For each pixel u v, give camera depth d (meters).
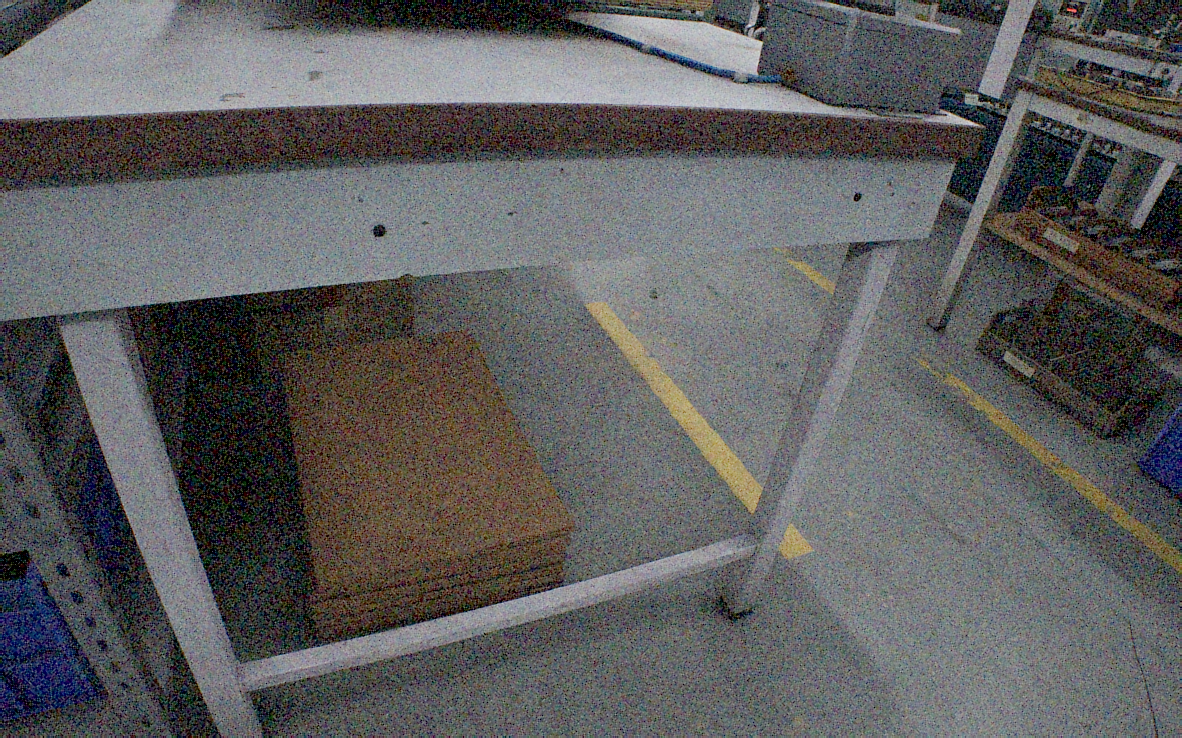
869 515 1.314
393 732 0.860
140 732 0.690
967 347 1.953
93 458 0.849
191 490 1.157
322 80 0.459
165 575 0.584
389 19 0.720
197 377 1.409
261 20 0.658
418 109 0.427
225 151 0.392
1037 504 1.390
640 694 0.952
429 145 0.443
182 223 0.415
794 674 1.002
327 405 1.194
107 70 0.442
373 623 0.976
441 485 1.071
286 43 0.563
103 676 0.624
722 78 0.631
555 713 0.914
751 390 1.630
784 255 2.336
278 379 1.435
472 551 0.971
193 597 0.611
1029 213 1.726
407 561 0.939
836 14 0.566
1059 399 1.727
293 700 0.875
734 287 2.078
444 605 1.012
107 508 0.890
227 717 0.729
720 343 1.794
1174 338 2.229
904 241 2.628
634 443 1.421
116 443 0.496
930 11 5.545
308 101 0.411
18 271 0.387
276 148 0.404
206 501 1.142
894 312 2.082
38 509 0.500
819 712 0.950
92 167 0.365
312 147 0.413
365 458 1.098
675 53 0.724
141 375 0.502
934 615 1.118
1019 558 1.249
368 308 1.440
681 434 1.463
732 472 1.379
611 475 1.333
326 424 1.153
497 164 0.483
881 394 1.683
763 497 0.966
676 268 2.138
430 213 0.483
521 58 0.593
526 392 1.521
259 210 0.432
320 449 1.101
